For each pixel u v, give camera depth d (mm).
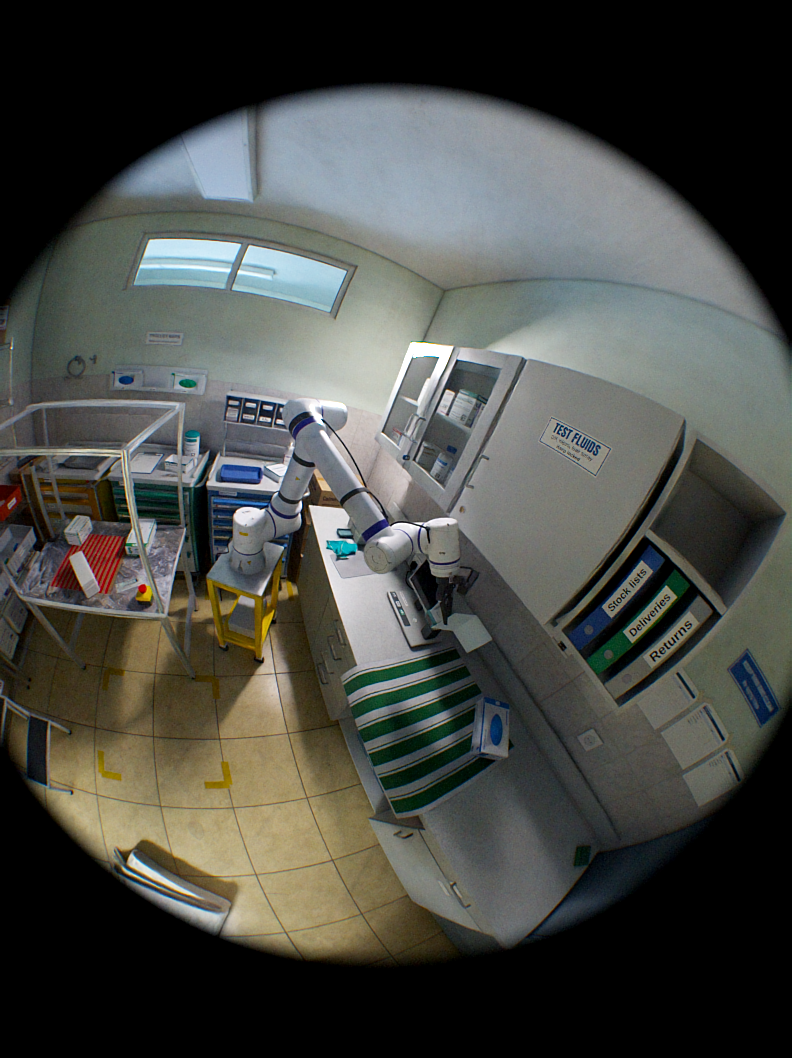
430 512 1541
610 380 625
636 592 393
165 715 868
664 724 337
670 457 322
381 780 566
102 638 939
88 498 876
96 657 822
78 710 501
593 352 660
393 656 939
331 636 1183
